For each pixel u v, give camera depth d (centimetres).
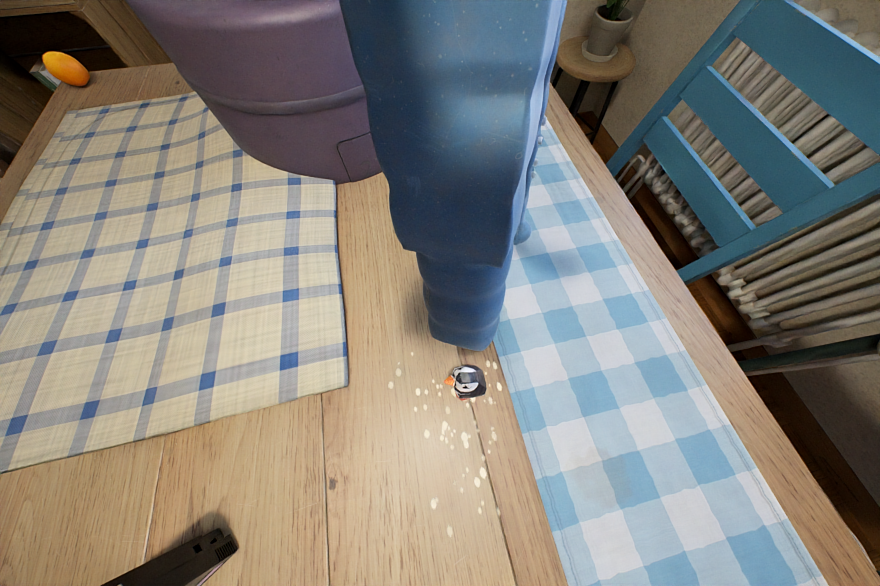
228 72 24.7
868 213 62.8
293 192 33.9
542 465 23.5
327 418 24.9
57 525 21.6
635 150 71.8
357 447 24.0
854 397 78.7
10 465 22.8
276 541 21.3
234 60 23.7
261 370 24.5
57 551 20.9
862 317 66.7
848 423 81.0
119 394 25.0
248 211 32.0
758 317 89.0
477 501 22.5
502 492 22.7
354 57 5.5
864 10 64.4
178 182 35.5
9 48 85.1
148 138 39.2
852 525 82.2
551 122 42.8
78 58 90.3
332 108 28.5
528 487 22.9
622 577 20.5
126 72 47.4
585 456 23.8
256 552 21.0
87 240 31.7
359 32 5.2
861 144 68.6
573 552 21.1
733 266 96.5
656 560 20.9
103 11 70.4
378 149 6.9
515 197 7.2
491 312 11.5
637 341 28.1
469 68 5.0
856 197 38.3
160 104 42.5
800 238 74.8
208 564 18.4
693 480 23.1
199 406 23.4
